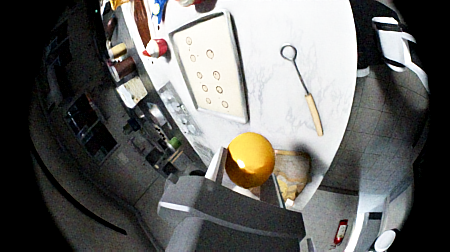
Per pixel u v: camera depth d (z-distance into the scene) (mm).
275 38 174
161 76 460
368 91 587
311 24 124
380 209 817
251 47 209
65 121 981
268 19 156
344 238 716
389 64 137
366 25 251
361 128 794
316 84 184
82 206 575
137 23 309
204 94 374
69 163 862
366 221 1006
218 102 362
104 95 1768
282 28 155
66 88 853
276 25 157
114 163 2055
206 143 630
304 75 188
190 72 342
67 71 799
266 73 230
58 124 769
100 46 1075
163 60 381
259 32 181
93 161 1609
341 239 686
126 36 415
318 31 125
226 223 50
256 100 288
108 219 1006
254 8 152
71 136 1109
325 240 894
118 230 954
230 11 175
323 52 142
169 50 331
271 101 266
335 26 101
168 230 1752
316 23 118
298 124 261
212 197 59
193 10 202
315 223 1216
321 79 172
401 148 390
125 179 2267
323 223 1145
